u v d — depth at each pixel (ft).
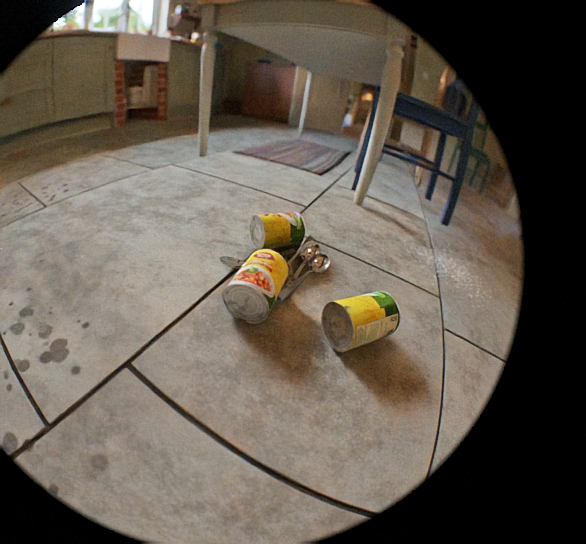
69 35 3.728
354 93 25.922
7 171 3.165
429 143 3.697
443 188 4.951
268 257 1.292
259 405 0.895
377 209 2.741
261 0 2.029
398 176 4.698
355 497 0.569
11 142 4.235
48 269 1.399
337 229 2.166
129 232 1.824
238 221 2.099
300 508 0.562
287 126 9.374
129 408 0.827
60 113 4.841
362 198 2.684
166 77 6.960
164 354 1.046
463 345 1.126
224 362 1.045
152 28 7.303
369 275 1.644
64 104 4.818
